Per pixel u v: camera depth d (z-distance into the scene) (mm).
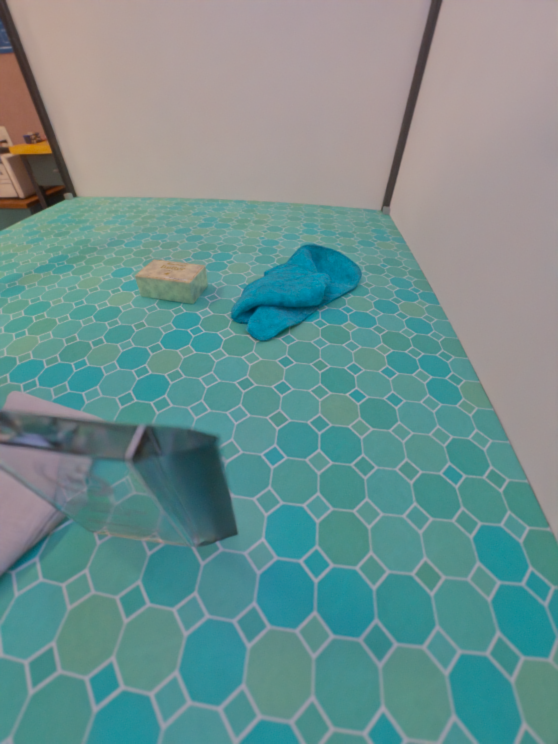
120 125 780
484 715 157
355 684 168
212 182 864
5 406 295
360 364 377
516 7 321
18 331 415
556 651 177
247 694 165
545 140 274
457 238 442
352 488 262
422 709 160
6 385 340
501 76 347
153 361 375
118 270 551
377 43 604
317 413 322
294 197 866
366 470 274
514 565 214
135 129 784
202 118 750
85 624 187
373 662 176
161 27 628
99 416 312
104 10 616
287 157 793
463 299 414
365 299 489
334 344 404
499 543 226
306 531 235
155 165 846
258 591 205
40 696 160
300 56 638
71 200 906
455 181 456
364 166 782
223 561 218
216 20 611
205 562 217
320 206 860
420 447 292
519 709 158
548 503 239
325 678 171
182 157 824
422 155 603
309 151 775
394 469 275
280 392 342
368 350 397
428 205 559
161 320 437
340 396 339
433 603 198
